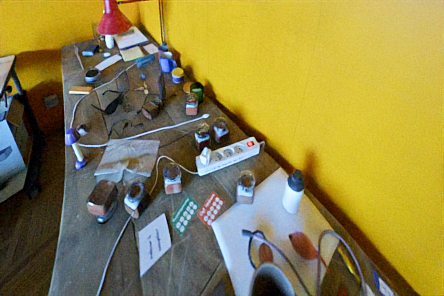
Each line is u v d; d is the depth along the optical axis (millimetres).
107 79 1165
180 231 546
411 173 446
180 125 910
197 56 1159
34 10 1305
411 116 425
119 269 494
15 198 1182
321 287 479
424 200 441
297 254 515
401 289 527
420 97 407
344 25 522
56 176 1265
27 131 1438
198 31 1098
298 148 710
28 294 919
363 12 478
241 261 501
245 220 572
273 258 508
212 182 674
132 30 1695
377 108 480
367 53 484
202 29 1063
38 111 1452
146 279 480
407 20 406
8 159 1146
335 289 480
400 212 482
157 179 673
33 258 991
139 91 1099
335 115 577
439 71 377
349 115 542
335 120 579
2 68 1125
